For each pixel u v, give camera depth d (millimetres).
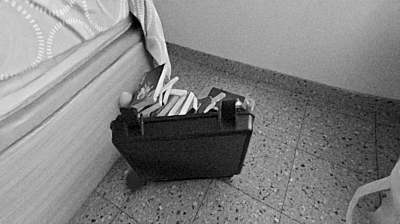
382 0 750
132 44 793
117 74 764
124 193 793
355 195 506
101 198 788
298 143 870
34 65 508
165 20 1240
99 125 751
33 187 605
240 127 463
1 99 507
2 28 458
